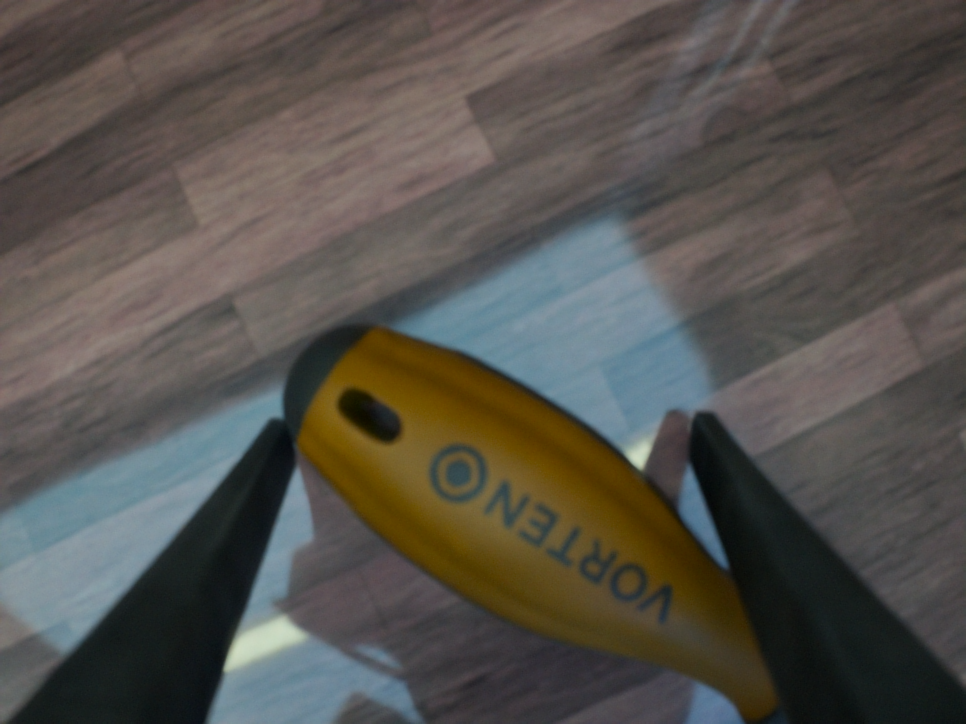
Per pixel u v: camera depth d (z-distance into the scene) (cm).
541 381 13.5
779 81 13.7
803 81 13.7
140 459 13.6
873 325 13.4
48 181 13.9
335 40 13.9
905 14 13.7
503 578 10.3
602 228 13.6
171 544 9.1
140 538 13.5
